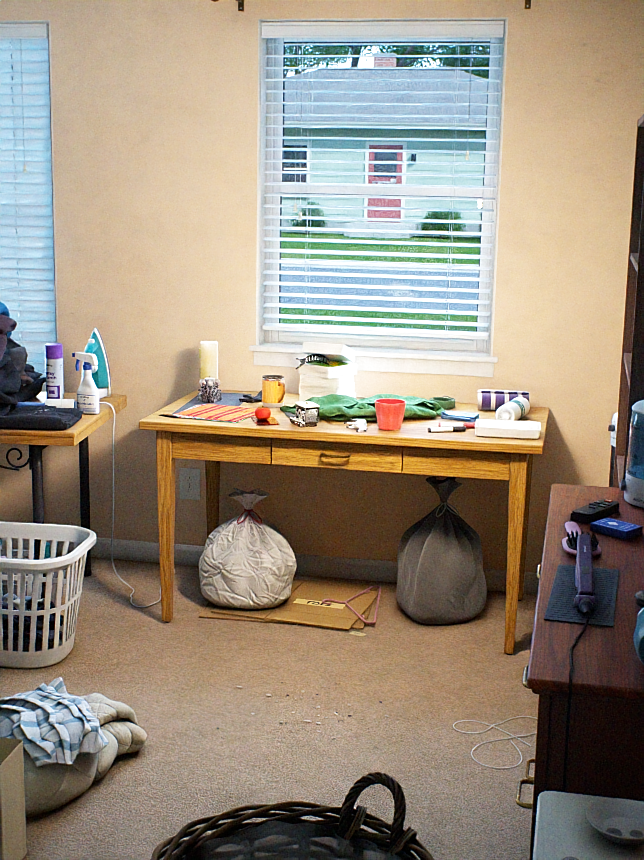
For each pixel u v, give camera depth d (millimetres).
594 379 4763
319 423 4400
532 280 4738
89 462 5264
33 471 4377
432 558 4537
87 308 5130
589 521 2824
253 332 5004
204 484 5176
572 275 4704
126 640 4401
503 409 4410
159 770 3456
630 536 2715
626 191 4605
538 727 1977
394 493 5015
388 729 3736
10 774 2902
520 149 4653
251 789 3359
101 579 5047
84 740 3248
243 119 4844
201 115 4875
